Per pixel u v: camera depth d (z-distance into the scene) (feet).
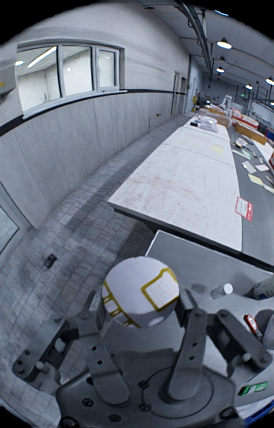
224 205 2.020
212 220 1.834
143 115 9.035
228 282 1.326
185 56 9.081
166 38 4.185
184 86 15.204
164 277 0.351
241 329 0.188
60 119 3.755
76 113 4.221
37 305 3.285
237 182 2.450
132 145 9.321
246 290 1.248
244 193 2.252
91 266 4.232
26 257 4.217
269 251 1.529
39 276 3.869
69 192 6.091
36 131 3.175
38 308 3.233
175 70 9.329
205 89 30.017
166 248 1.583
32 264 4.088
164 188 2.184
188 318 0.270
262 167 3.106
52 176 4.789
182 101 17.717
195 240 1.851
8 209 3.704
